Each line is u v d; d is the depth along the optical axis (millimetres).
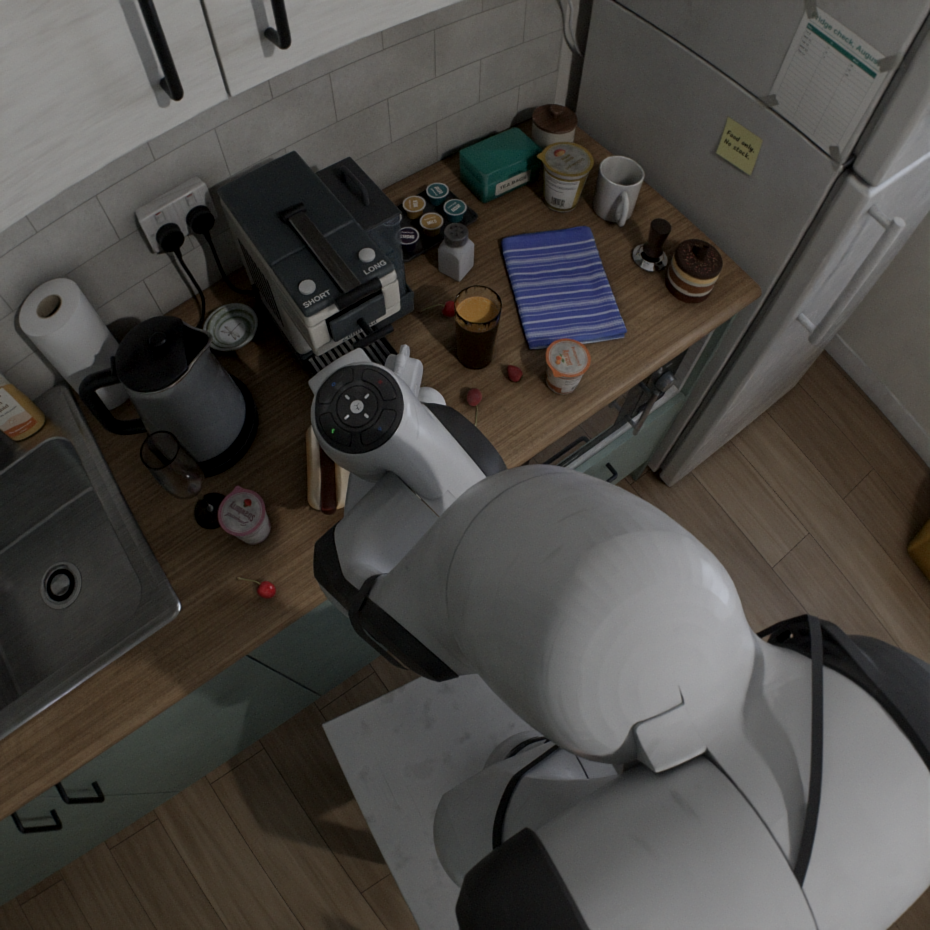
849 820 183
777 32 813
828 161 886
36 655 1107
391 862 814
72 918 1555
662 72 1055
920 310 1711
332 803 1683
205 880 1607
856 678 214
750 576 1871
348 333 887
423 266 1173
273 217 881
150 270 1056
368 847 1640
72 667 930
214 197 1021
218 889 1599
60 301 918
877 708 206
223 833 1654
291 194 896
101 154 524
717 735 218
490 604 264
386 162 1192
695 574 228
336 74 963
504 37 1088
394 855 817
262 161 1022
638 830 202
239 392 1023
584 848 206
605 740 229
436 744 868
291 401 1081
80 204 870
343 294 805
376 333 863
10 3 369
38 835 1118
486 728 874
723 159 1070
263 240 866
